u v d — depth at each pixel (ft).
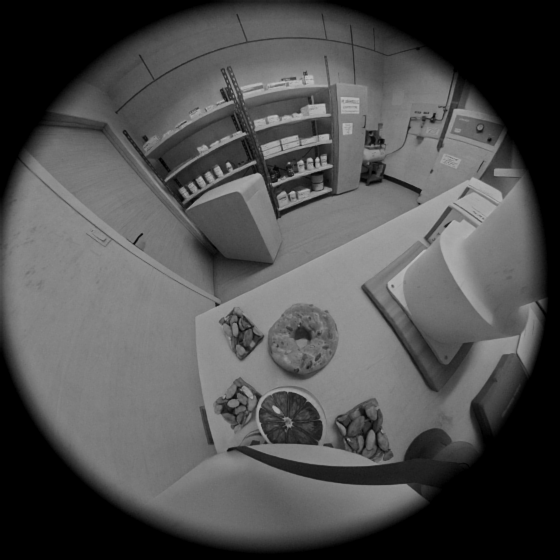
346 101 1.965
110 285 1.085
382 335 0.352
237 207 2.605
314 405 0.231
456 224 0.180
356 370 0.327
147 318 1.538
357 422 0.199
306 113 2.536
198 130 2.679
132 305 1.357
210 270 5.213
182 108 1.893
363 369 0.319
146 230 2.344
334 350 0.348
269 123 2.626
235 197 2.351
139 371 0.987
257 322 0.559
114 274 1.193
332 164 4.561
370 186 5.527
